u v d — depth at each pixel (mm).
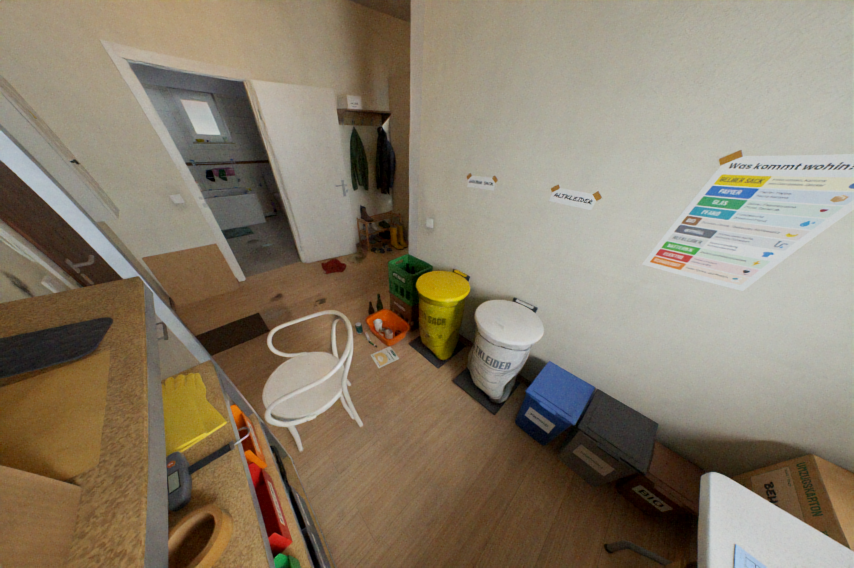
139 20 1932
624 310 1242
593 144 1077
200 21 2092
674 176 952
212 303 2754
